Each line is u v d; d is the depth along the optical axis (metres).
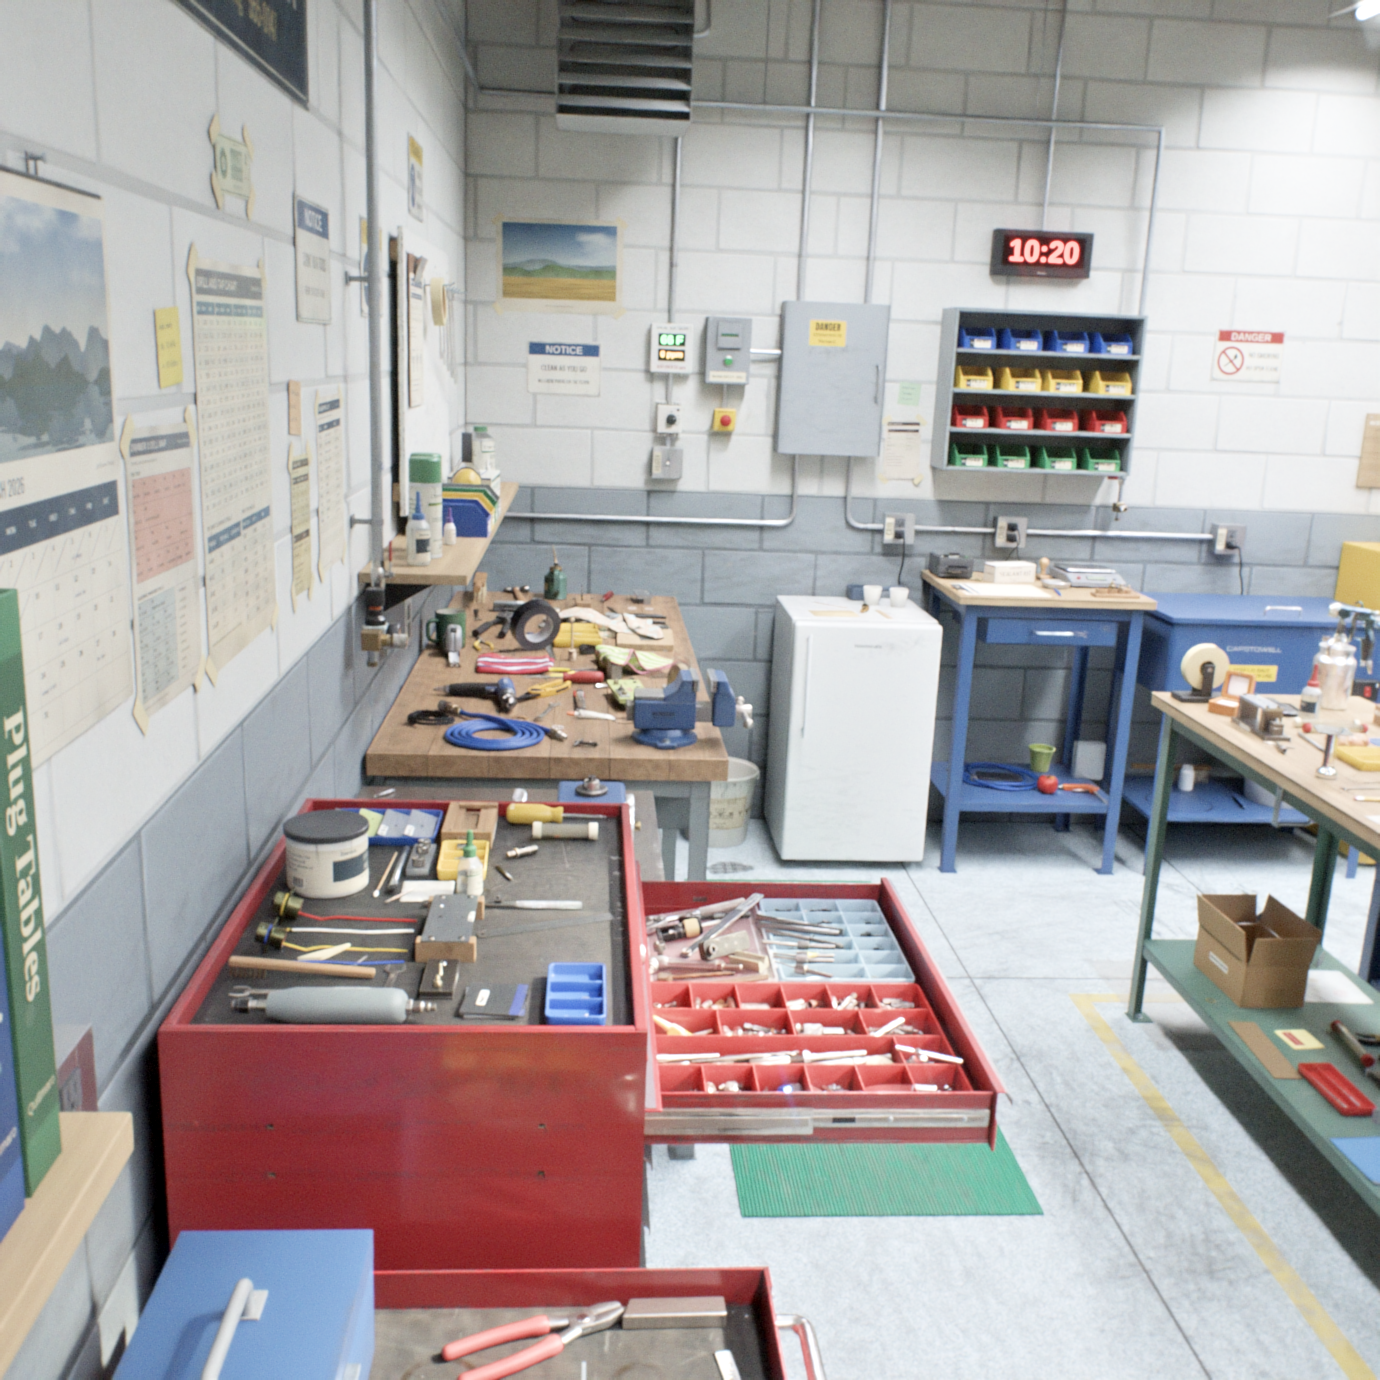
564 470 4.668
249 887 1.754
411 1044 1.293
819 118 4.451
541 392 4.597
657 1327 1.300
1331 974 3.402
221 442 1.566
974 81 4.457
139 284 1.278
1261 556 4.918
